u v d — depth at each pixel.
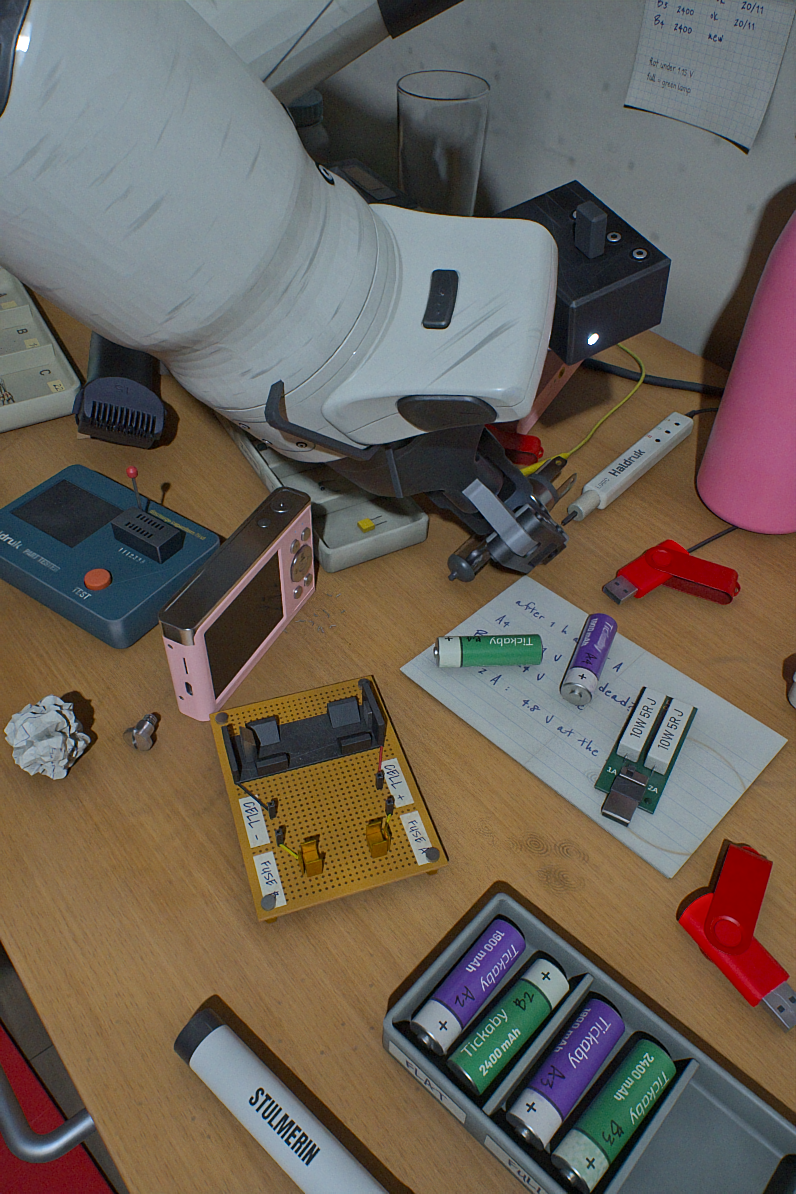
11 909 0.351
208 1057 0.300
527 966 0.336
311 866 0.347
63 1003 0.327
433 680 0.433
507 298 0.294
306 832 0.366
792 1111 0.307
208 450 0.559
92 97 0.210
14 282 0.678
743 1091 0.293
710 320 0.655
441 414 0.311
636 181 0.654
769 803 0.392
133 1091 0.307
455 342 0.295
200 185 0.234
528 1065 0.301
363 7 0.275
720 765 0.402
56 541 0.466
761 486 0.489
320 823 0.369
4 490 0.528
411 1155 0.296
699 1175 0.290
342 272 0.284
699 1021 0.327
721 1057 0.319
